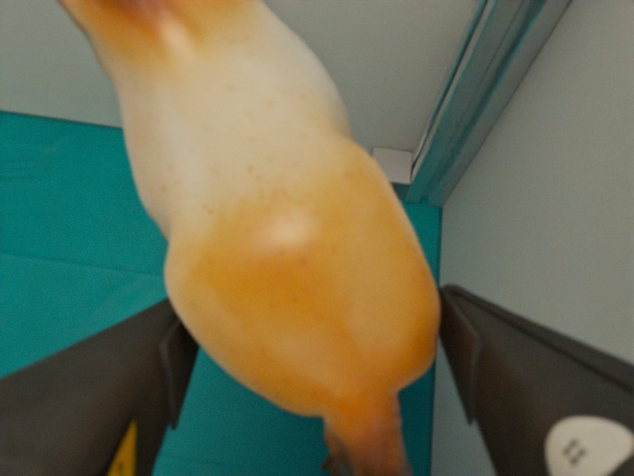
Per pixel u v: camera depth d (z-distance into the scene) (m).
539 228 0.297
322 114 0.105
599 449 0.064
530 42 0.326
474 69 0.354
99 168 0.532
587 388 0.077
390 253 0.100
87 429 0.071
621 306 0.209
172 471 0.433
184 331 0.111
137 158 0.113
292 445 0.446
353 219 0.096
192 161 0.100
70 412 0.073
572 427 0.069
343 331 0.098
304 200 0.095
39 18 0.420
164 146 0.105
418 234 0.526
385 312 0.101
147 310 0.113
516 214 0.335
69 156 0.535
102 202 0.519
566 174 0.273
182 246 0.099
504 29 0.320
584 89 0.267
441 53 0.399
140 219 0.514
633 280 0.204
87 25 0.104
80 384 0.080
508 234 0.344
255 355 0.101
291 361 0.100
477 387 0.100
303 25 0.391
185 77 0.101
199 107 0.101
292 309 0.096
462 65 0.362
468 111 0.408
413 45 0.395
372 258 0.098
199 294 0.098
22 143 0.538
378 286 0.099
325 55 0.417
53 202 0.516
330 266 0.095
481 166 0.425
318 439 0.449
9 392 0.078
